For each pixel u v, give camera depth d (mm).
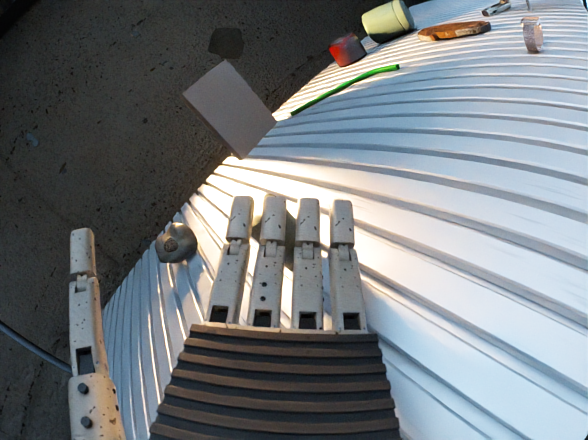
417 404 97
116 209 916
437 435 80
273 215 146
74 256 105
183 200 1049
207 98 458
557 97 126
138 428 196
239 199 151
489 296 106
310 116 450
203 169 1047
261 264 130
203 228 416
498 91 182
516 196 126
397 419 58
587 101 99
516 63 184
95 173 832
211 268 337
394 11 435
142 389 239
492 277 113
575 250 79
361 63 508
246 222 145
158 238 357
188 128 966
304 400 68
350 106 372
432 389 105
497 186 137
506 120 158
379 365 77
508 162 142
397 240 178
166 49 810
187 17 794
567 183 97
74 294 93
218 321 109
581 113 102
